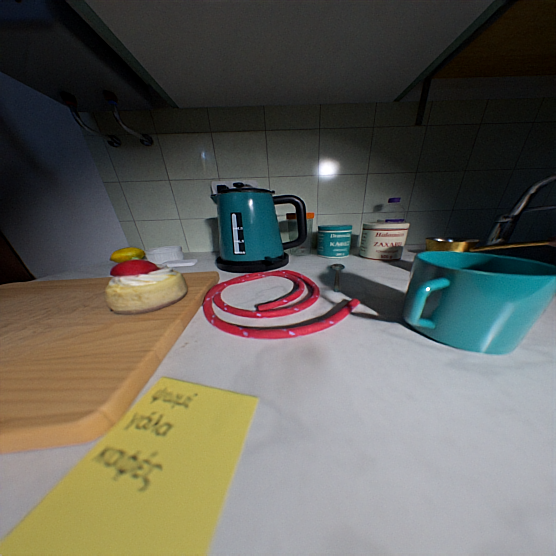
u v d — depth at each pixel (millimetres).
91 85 341
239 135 468
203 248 590
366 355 137
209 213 545
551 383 111
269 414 99
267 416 98
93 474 77
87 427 85
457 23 265
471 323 126
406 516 64
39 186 508
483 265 163
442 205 551
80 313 184
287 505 67
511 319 116
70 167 491
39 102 435
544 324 167
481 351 131
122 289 171
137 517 66
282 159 492
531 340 147
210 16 245
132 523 64
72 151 476
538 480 71
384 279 294
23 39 252
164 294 185
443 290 133
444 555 57
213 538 61
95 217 546
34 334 151
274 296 245
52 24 238
